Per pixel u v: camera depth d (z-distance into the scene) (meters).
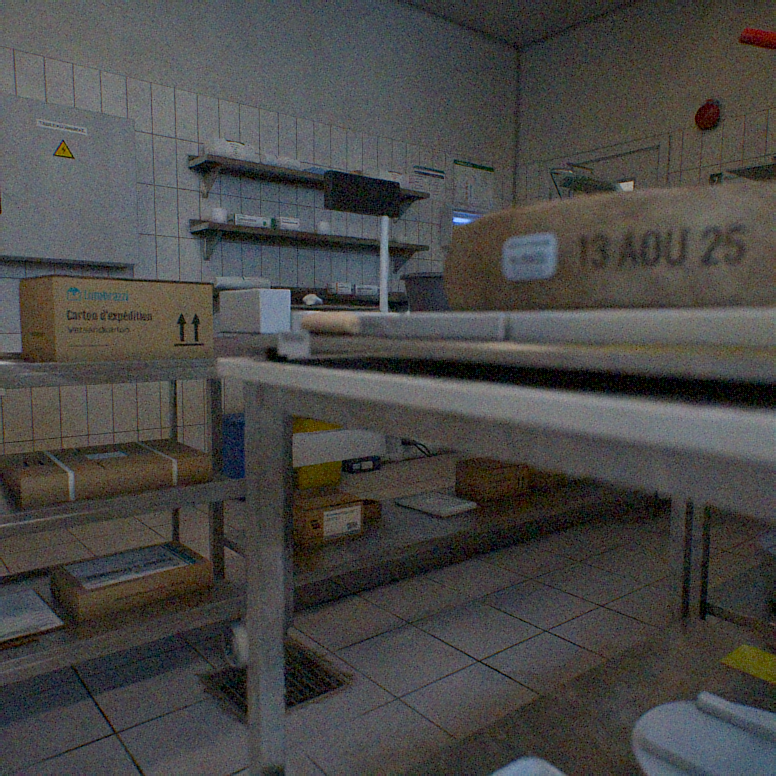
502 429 0.568
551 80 4.798
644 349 0.468
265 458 0.914
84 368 1.490
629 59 4.327
